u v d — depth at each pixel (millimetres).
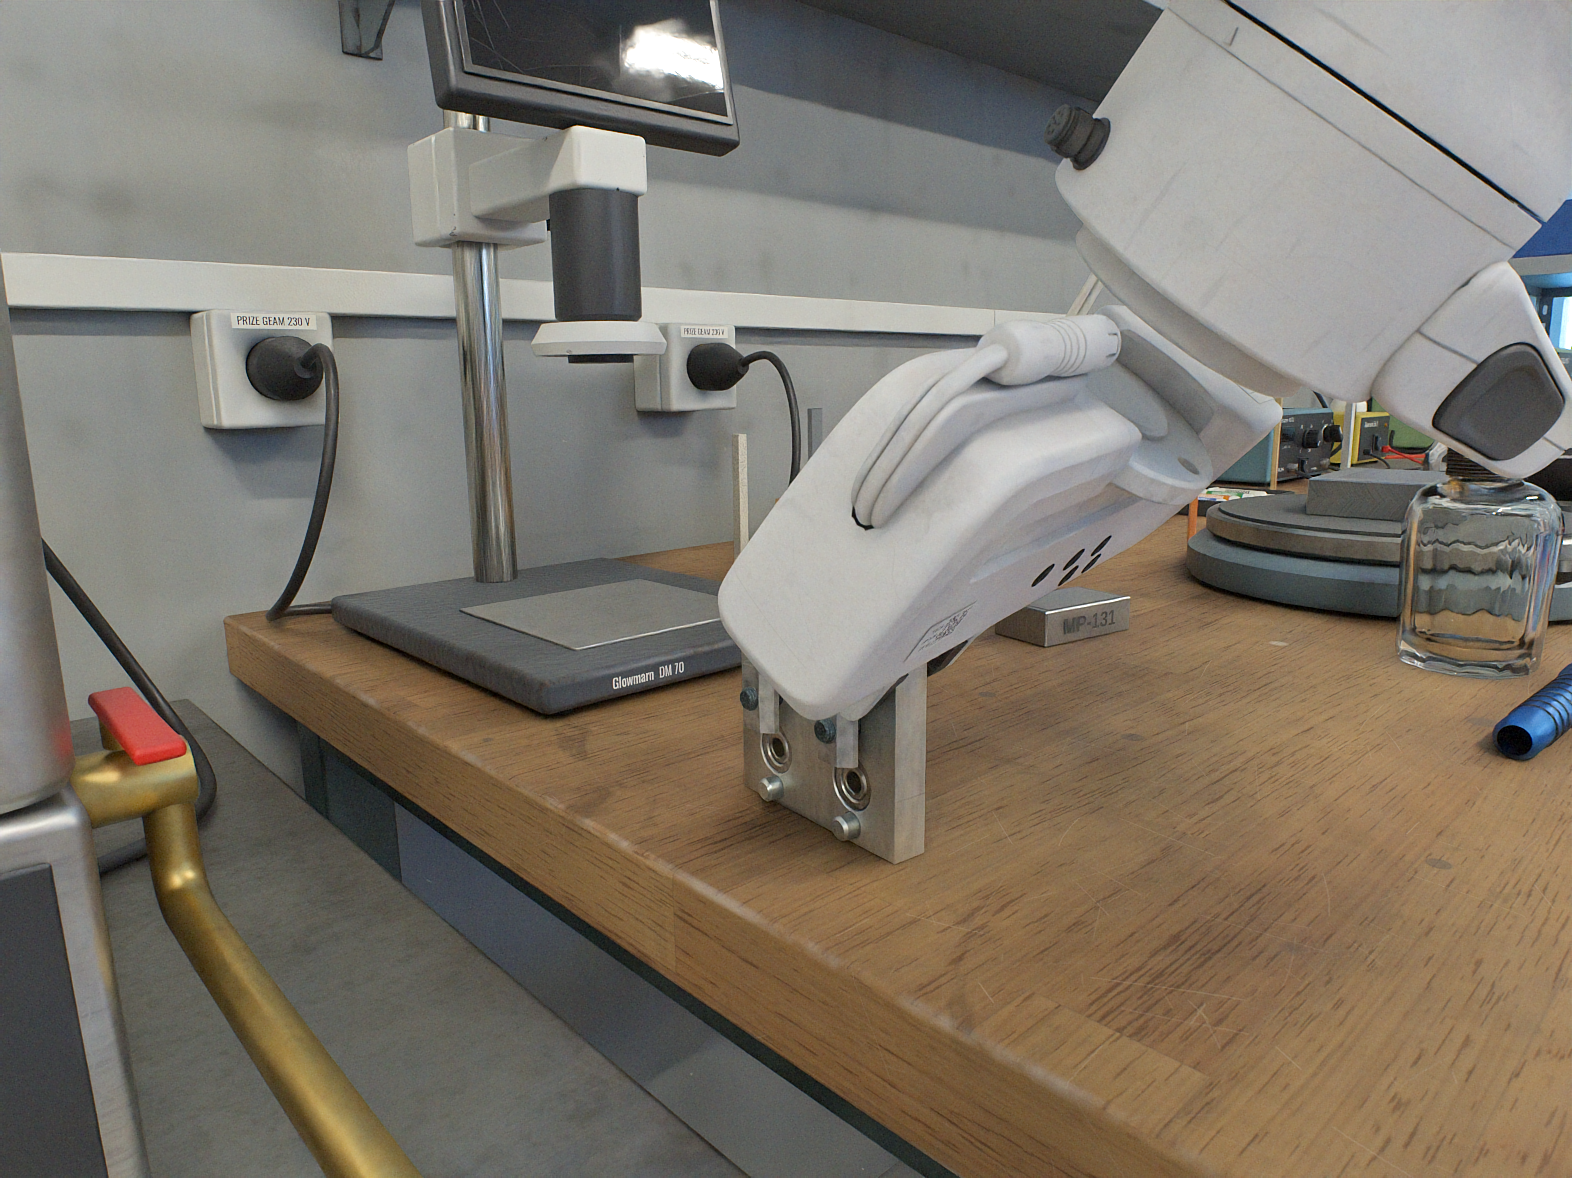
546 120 492
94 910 200
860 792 318
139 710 229
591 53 497
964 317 1141
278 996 208
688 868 308
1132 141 201
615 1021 954
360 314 696
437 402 759
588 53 496
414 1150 261
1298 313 192
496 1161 257
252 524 683
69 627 618
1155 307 213
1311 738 409
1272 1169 185
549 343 514
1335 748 398
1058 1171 213
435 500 768
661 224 873
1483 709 441
